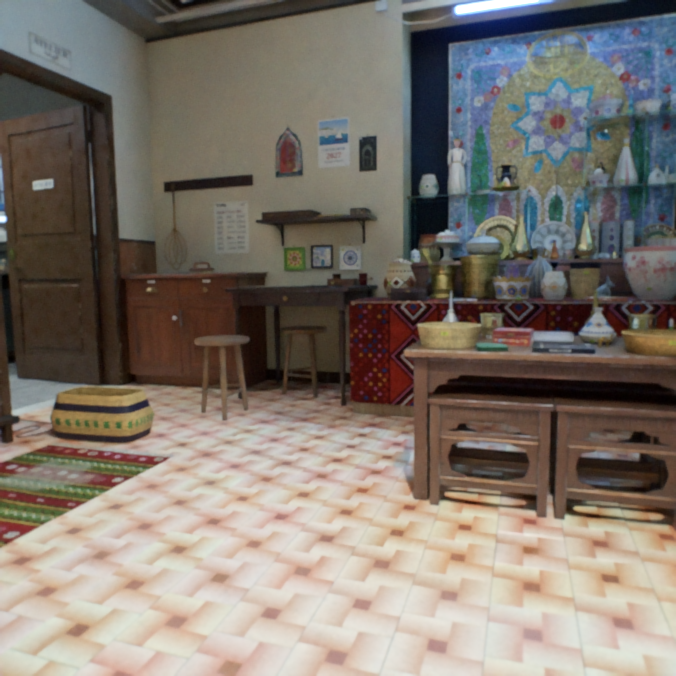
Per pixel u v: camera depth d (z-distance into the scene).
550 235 3.786
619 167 3.461
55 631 1.249
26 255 4.343
